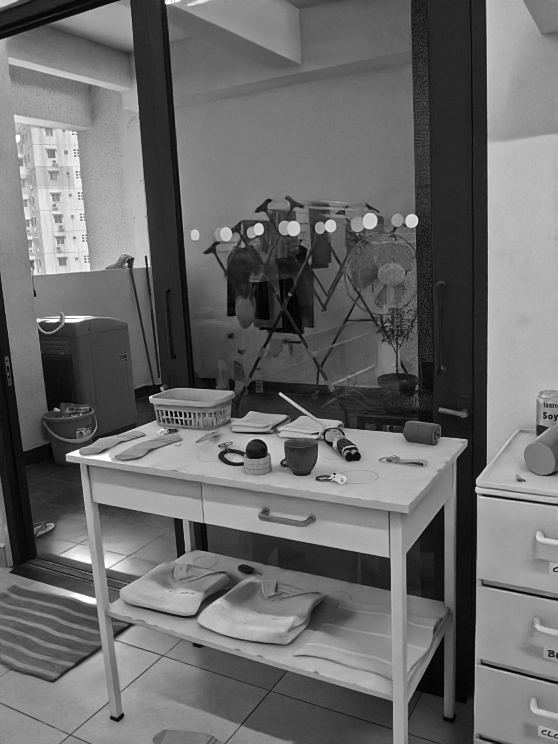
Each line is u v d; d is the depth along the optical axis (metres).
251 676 1.970
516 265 1.550
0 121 3.902
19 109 5.587
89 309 5.480
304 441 1.447
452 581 1.650
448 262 1.660
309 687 1.905
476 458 1.712
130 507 1.617
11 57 4.682
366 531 1.303
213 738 1.713
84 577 2.635
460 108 1.575
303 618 1.595
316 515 1.354
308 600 1.661
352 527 1.317
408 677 1.403
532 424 1.601
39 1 2.143
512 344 1.589
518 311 1.568
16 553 2.764
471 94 1.558
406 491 1.287
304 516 1.369
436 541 1.820
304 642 1.553
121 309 5.815
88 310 5.471
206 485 1.483
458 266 1.650
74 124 6.131
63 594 2.520
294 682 1.931
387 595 1.744
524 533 1.220
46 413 4.194
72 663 2.059
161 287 2.190
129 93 5.806
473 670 1.828
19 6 2.190
